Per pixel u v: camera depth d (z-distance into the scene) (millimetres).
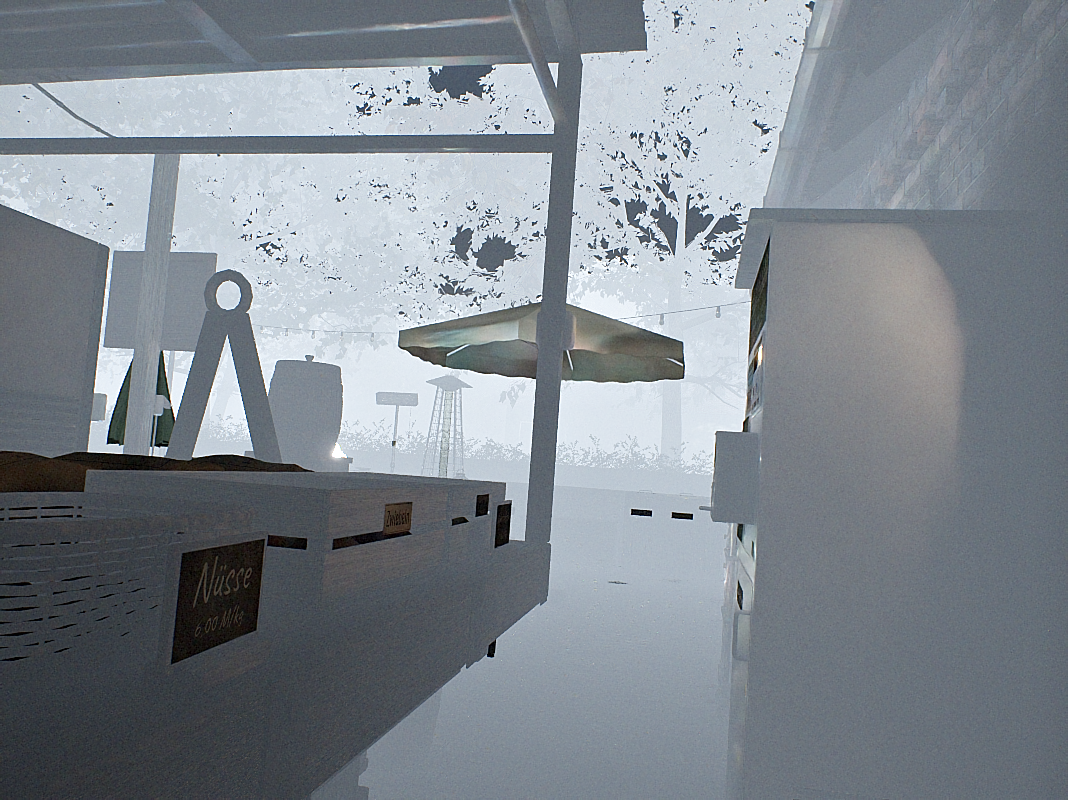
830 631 2071
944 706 2008
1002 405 2040
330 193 25291
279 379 3229
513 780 3041
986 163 2534
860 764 2032
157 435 9199
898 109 3783
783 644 2089
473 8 1676
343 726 673
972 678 2001
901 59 3567
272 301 20432
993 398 2046
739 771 2220
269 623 714
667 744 3570
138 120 17214
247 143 1799
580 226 19125
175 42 1872
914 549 2050
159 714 462
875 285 2121
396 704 796
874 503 2077
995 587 2009
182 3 1585
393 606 839
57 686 497
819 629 2076
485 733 3541
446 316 26818
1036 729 1965
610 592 7843
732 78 21346
